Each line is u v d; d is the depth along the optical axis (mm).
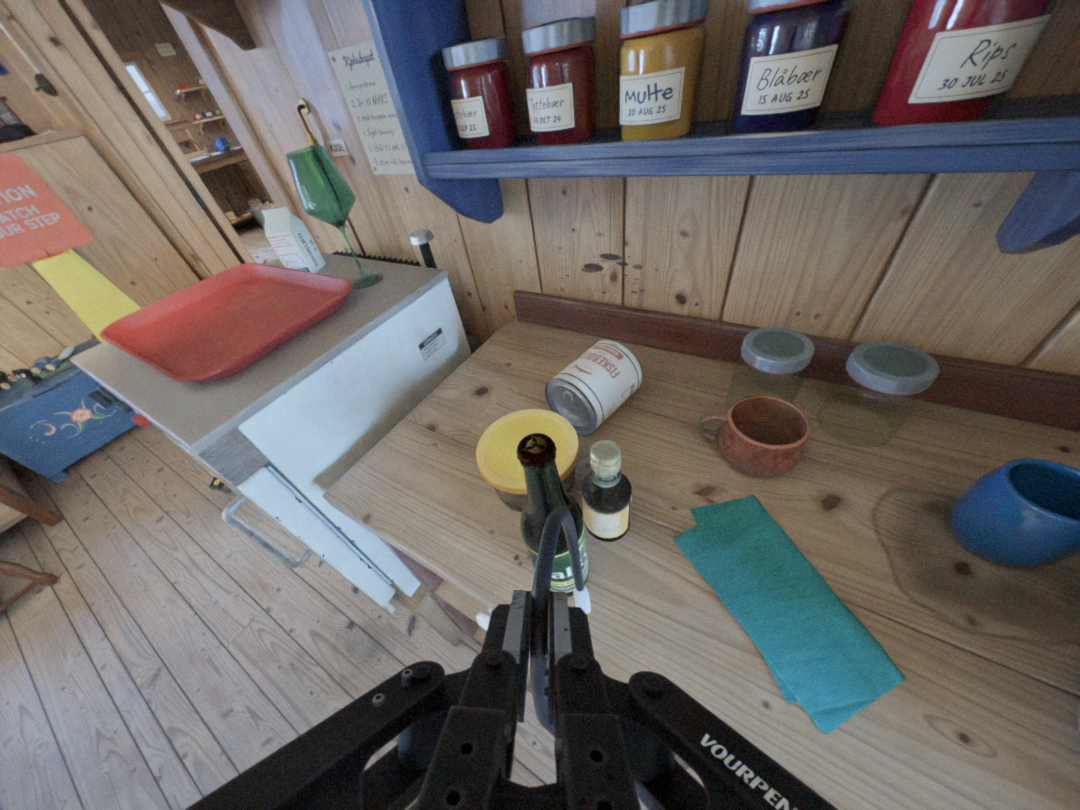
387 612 1296
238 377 568
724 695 343
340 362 608
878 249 471
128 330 737
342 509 558
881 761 300
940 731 307
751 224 520
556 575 375
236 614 1371
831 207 466
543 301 778
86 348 2163
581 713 87
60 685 1286
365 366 649
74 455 2060
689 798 88
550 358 739
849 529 429
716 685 349
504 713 81
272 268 821
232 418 499
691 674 357
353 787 78
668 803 87
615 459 369
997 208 398
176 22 801
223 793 69
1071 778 280
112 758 1115
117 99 1350
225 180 5282
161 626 1381
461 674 106
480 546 481
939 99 293
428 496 549
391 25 447
